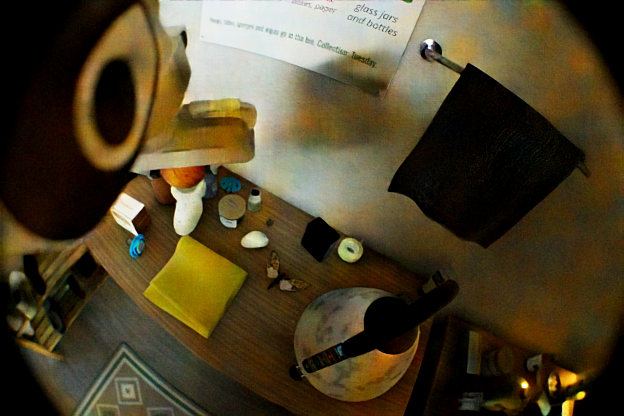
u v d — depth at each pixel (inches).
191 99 21.81
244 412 34.79
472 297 22.21
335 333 13.18
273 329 17.23
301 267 21.10
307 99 17.04
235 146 9.05
